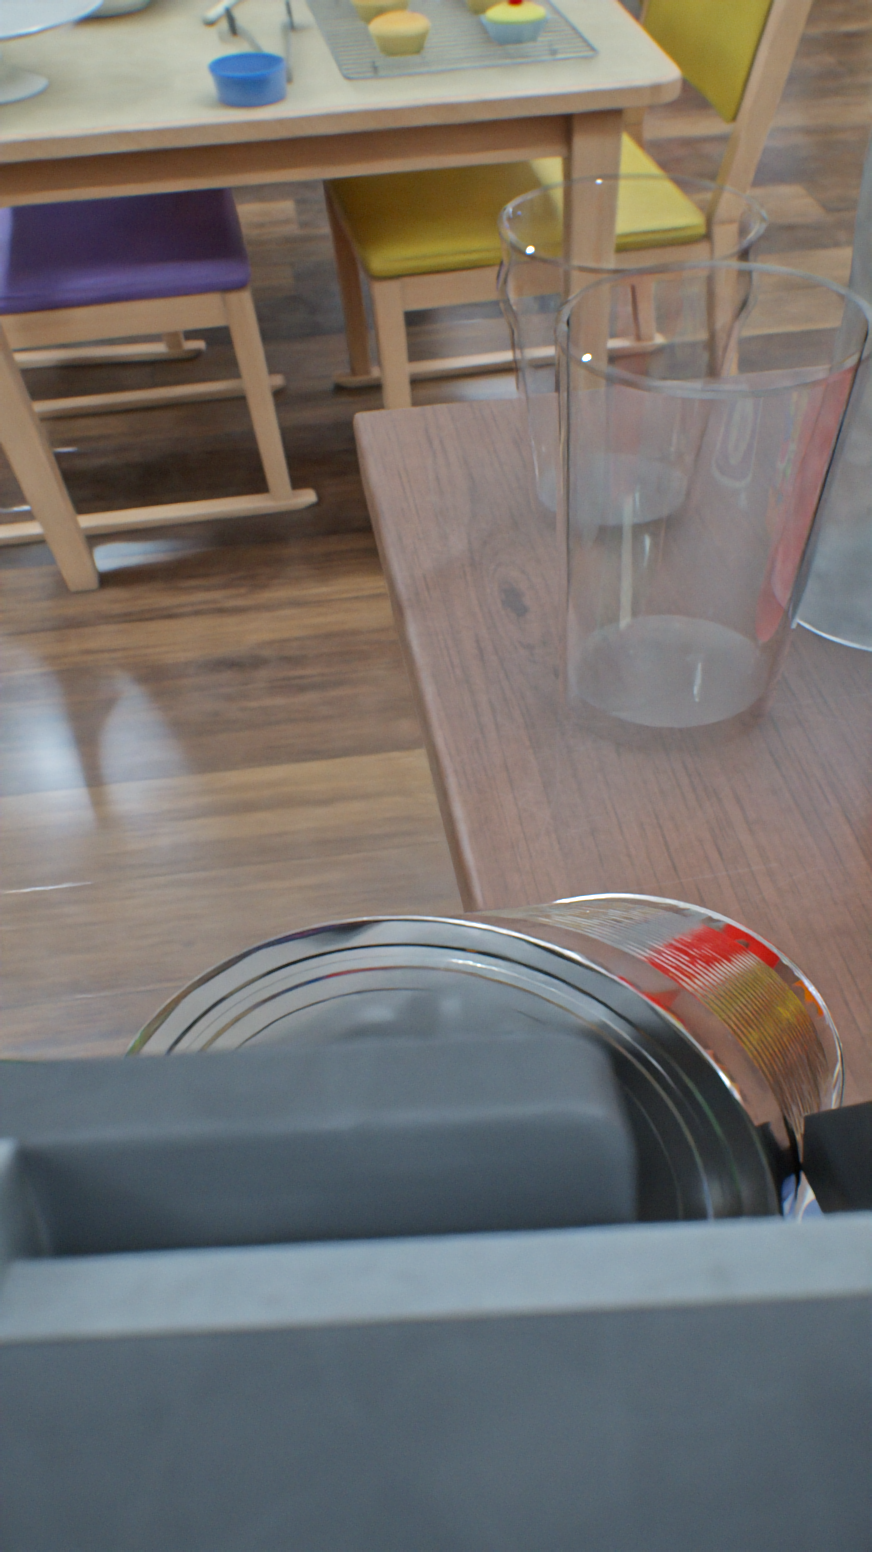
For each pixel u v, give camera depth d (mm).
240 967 149
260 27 1482
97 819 1559
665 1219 133
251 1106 56
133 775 1609
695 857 339
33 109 1323
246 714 1679
